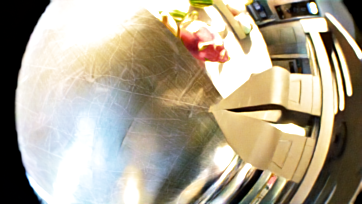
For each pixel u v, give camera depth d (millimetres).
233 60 284
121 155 75
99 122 61
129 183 81
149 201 97
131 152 80
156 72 81
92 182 54
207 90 112
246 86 56
